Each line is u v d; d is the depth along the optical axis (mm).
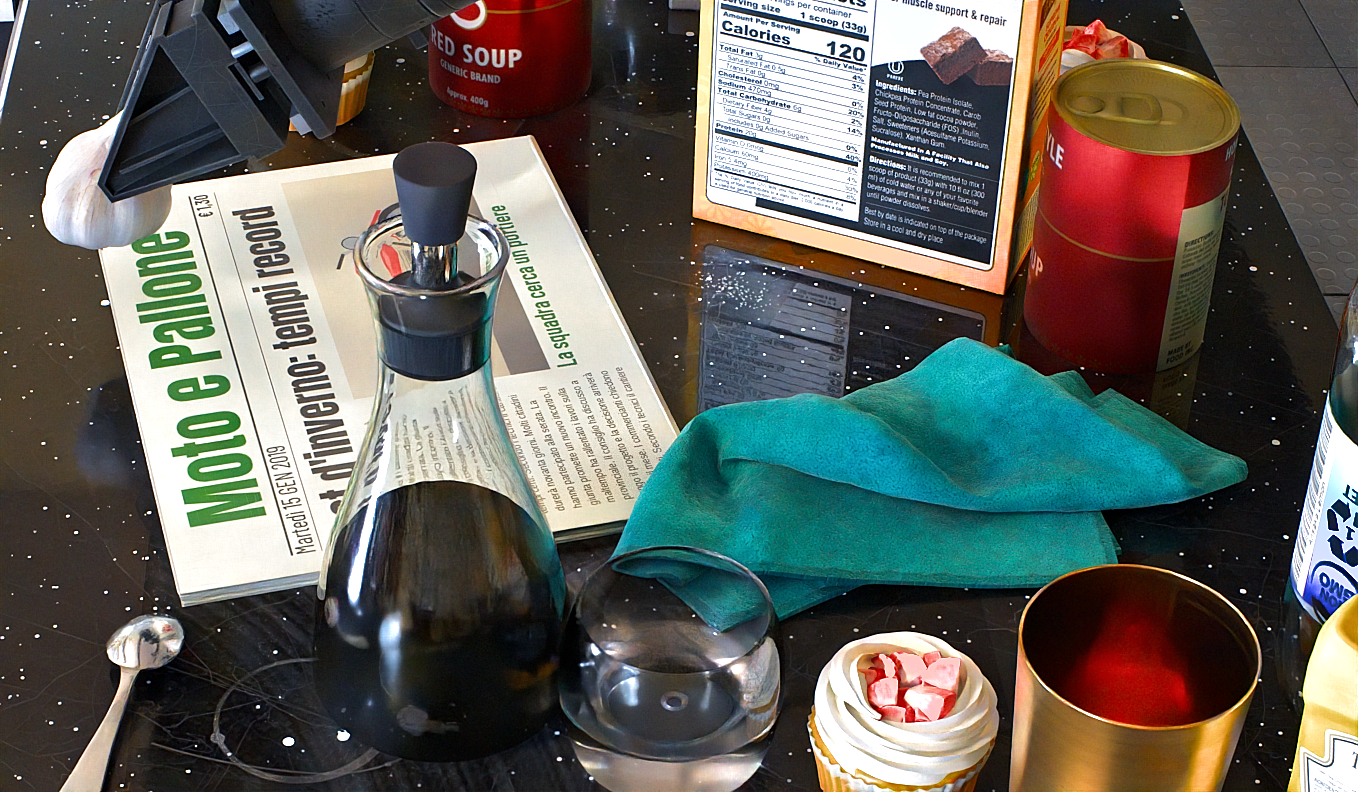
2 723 971
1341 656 793
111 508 1065
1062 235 1116
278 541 1040
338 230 1206
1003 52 1108
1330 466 838
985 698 926
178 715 975
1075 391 1114
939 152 1152
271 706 980
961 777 916
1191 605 865
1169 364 1143
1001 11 1097
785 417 1062
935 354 1123
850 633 1013
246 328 1148
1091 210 1097
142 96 1063
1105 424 1071
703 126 1194
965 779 917
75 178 1100
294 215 1215
